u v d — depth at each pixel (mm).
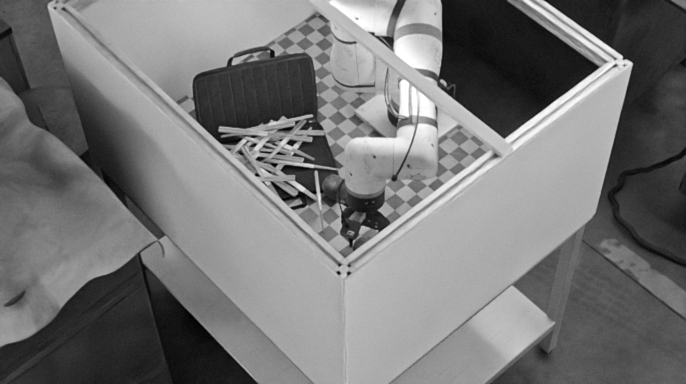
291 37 4079
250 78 3697
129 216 3047
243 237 3099
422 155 3100
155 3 3564
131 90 3128
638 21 4369
